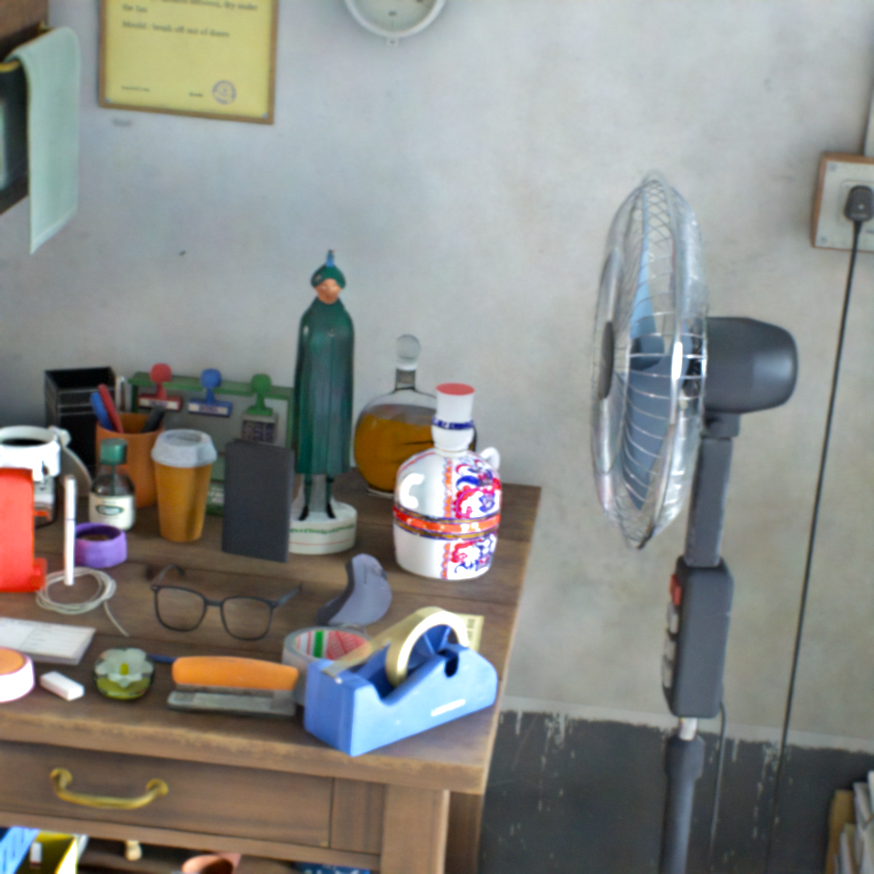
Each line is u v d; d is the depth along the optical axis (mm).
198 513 2556
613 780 2980
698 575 2534
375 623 2378
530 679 2945
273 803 2173
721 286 2734
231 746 2104
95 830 2207
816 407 2771
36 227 2544
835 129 2653
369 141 2726
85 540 2507
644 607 2891
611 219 2722
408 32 2645
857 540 2824
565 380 2799
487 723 2168
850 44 2618
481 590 2487
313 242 2778
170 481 2529
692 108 2664
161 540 2561
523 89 2681
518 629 2923
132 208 2792
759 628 2881
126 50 2720
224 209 2777
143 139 2760
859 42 2616
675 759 2631
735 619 2881
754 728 2929
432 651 2151
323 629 2234
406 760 2086
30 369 2882
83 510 2635
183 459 2514
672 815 2663
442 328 2795
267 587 2451
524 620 2918
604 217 2722
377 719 2086
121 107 2745
